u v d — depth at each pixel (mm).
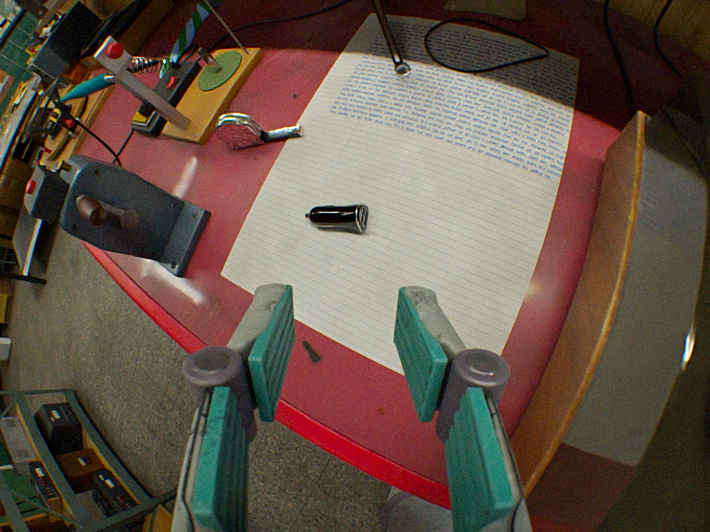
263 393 73
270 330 81
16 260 2424
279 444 1118
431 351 75
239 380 63
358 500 993
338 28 362
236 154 357
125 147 451
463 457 53
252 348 72
